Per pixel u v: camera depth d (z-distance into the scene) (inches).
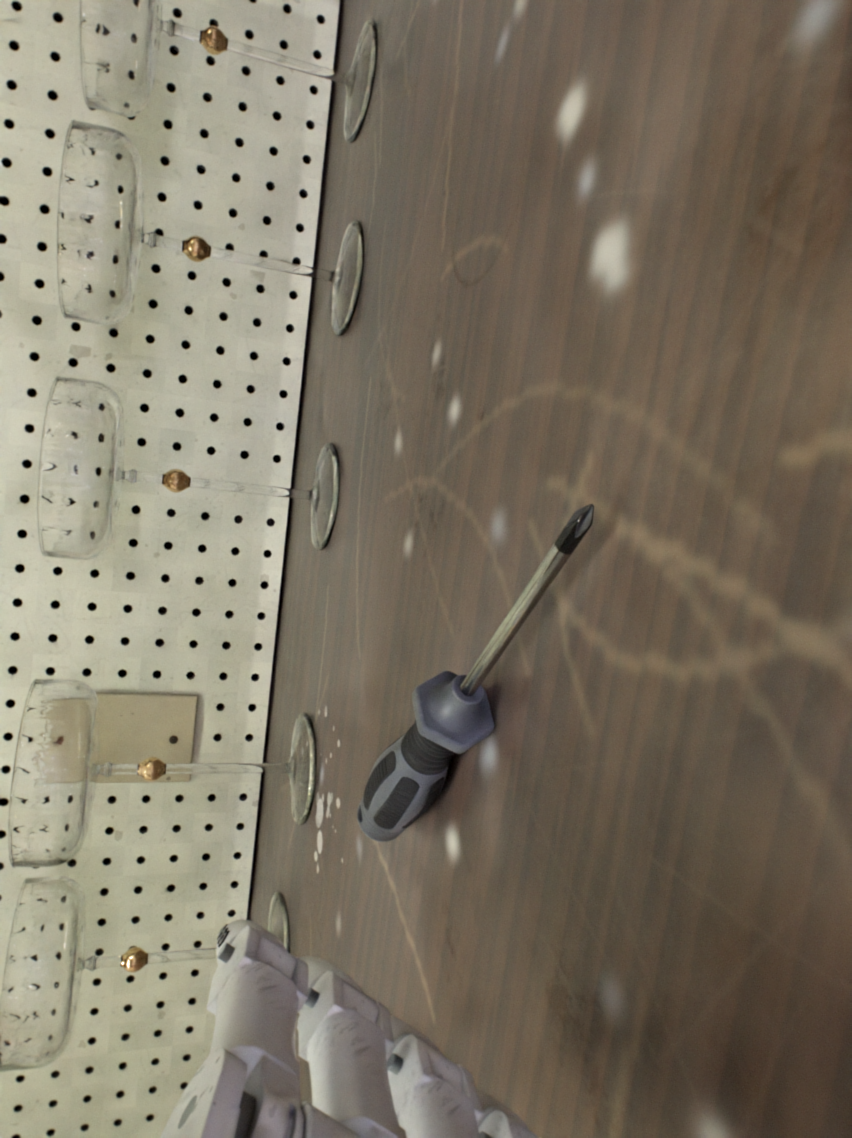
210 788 24.32
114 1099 24.61
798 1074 4.86
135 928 24.13
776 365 5.51
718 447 6.01
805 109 5.45
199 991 25.05
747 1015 5.29
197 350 22.55
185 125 21.70
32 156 20.62
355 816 14.72
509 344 9.83
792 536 5.25
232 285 22.63
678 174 6.78
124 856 23.74
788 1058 4.94
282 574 24.89
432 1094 5.36
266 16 22.00
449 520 11.32
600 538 7.49
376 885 13.18
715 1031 5.55
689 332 6.46
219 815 24.52
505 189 10.35
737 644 5.65
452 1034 9.79
